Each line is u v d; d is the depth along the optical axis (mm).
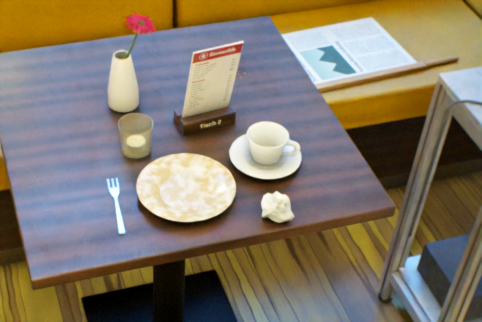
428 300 2218
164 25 2513
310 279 2453
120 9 2439
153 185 1605
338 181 1648
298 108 1808
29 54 1915
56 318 2321
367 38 2514
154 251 1500
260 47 1967
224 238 1529
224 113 1738
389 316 2366
